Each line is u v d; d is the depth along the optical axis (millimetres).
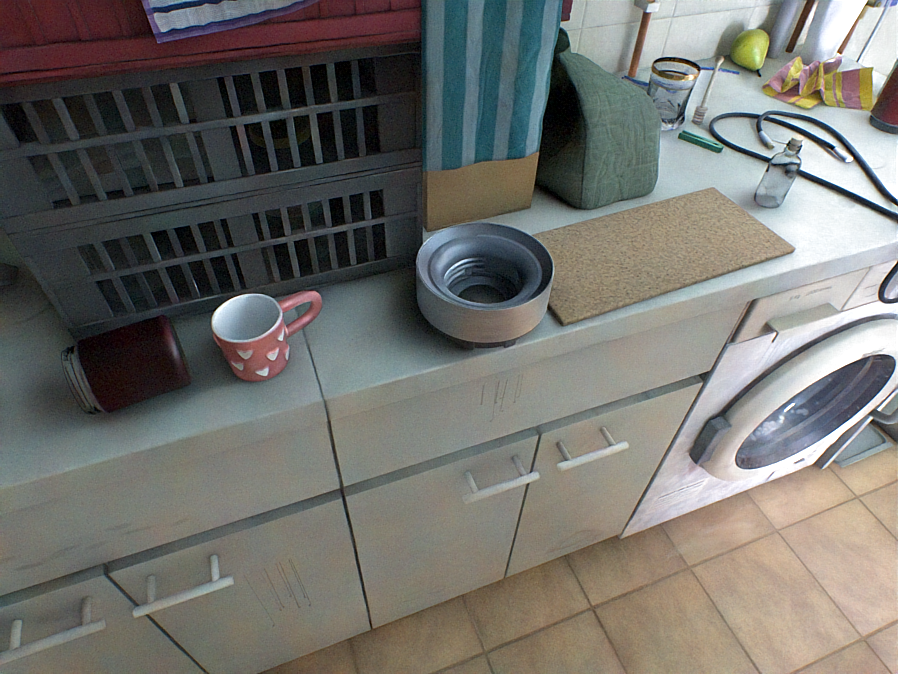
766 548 1400
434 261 653
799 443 1271
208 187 563
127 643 836
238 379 612
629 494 1154
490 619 1278
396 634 1253
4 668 763
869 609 1309
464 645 1241
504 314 592
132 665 891
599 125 767
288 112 541
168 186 556
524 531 1090
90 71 433
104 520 625
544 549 1201
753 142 980
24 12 398
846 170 924
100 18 416
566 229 788
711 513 1460
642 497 1242
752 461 1239
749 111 1058
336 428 659
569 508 1090
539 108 578
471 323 601
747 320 850
